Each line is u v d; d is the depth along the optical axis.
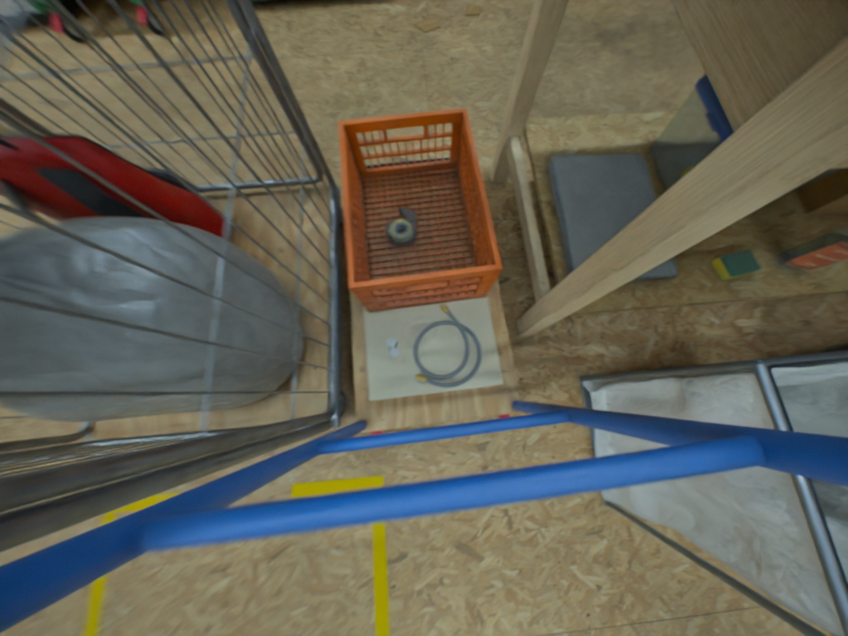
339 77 1.275
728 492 0.470
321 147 1.172
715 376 0.490
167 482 0.265
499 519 0.827
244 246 0.865
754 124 0.244
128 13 1.393
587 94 1.254
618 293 0.756
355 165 0.839
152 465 0.253
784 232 0.807
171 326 0.413
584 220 0.772
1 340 0.323
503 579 0.788
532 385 0.926
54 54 1.319
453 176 0.919
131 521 0.164
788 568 0.403
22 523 0.169
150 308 0.398
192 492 0.210
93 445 0.694
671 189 0.333
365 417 0.737
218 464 0.329
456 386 0.757
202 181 1.128
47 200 0.553
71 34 1.286
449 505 0.166
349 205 0.674
